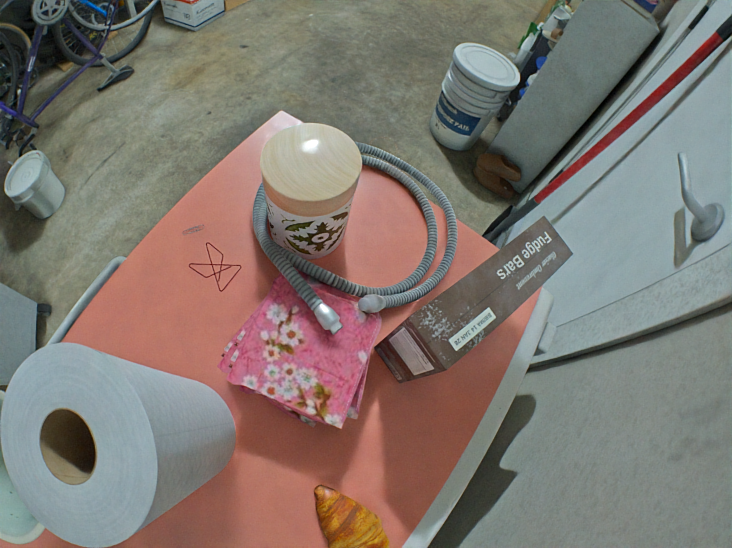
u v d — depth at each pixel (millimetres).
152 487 139
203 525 305
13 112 1077
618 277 509
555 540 279
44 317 1077
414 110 1810
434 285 445
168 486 157
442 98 1549
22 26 1183
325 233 394
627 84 925
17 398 134
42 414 136
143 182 1387
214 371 378
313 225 367
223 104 1625
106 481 133
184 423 205
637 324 380
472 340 285
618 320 428
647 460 246
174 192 1395
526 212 1108
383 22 2157
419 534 342
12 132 1275
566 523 285
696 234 338
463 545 413
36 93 1490
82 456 166
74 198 1294
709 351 244
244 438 355
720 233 297
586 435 363
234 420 361
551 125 1306
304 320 355
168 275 409
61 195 1261
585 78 1048
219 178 473
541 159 1473
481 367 433
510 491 423
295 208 334
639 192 569
